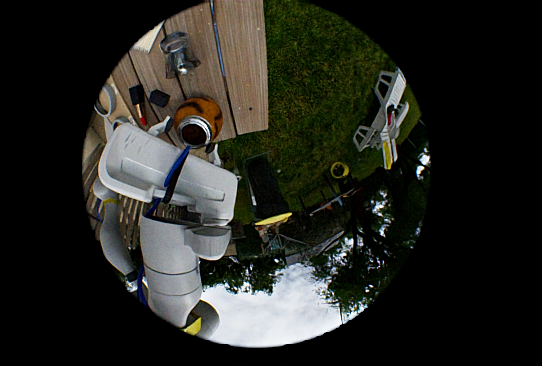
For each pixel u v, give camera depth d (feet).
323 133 4.166
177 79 0.341
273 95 2.547
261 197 3.452
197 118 0.349
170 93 0.382
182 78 0.345
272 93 2.447
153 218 0.271
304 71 1.895
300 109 2.952
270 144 4.147
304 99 2.739
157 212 3.934
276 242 14.183
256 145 3.892
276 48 1.394
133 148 0.180
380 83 1.490
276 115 3.113
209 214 0.429
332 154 5.619
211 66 0.353
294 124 3.544
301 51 1.427
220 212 0.439
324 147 4.822
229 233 0.307
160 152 0.272
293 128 3.692
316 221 18.995
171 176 0.287
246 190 6.805
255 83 0.501
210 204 0.407
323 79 2.091
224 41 0.249
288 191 8.936
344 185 9.489
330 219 18.774
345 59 1.297
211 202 0.415
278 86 2.313
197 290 0.166
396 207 10.358
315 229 17.850
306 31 0.861
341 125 3.741
